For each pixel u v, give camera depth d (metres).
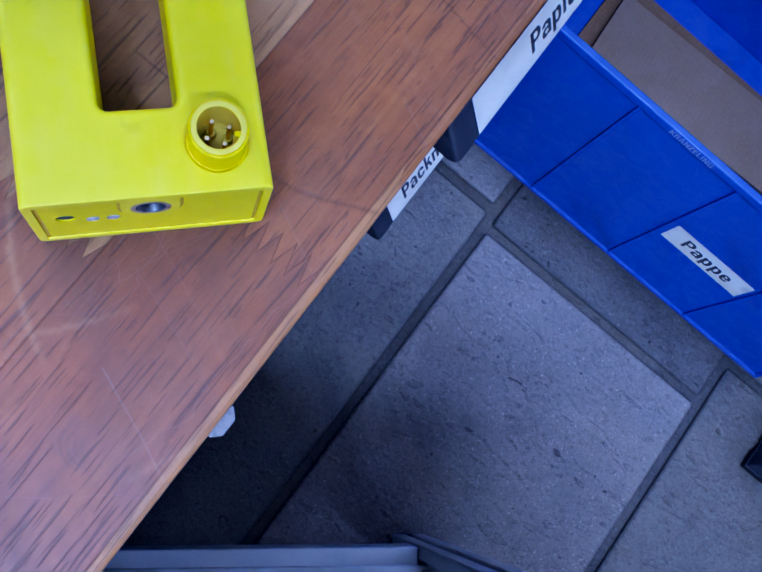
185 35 0.174
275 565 0.888
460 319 1.099
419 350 1.084
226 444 1.025
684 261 1.039
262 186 0.175
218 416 0.197
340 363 1.062
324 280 0.205
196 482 1.014
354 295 1.074
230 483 1.022
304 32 0.209
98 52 0.198
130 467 0.192
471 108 0.323
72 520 0.188
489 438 1.093
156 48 0.201
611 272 1.149
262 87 0.206
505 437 1.097
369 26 0.212
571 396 1.121
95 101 0.170
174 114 0.172
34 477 0.187
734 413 1.166
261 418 1.036
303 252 0.204
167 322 0.196
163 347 0.195
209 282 0.199
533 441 1.104
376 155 0.210
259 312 0.201
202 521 1.012
